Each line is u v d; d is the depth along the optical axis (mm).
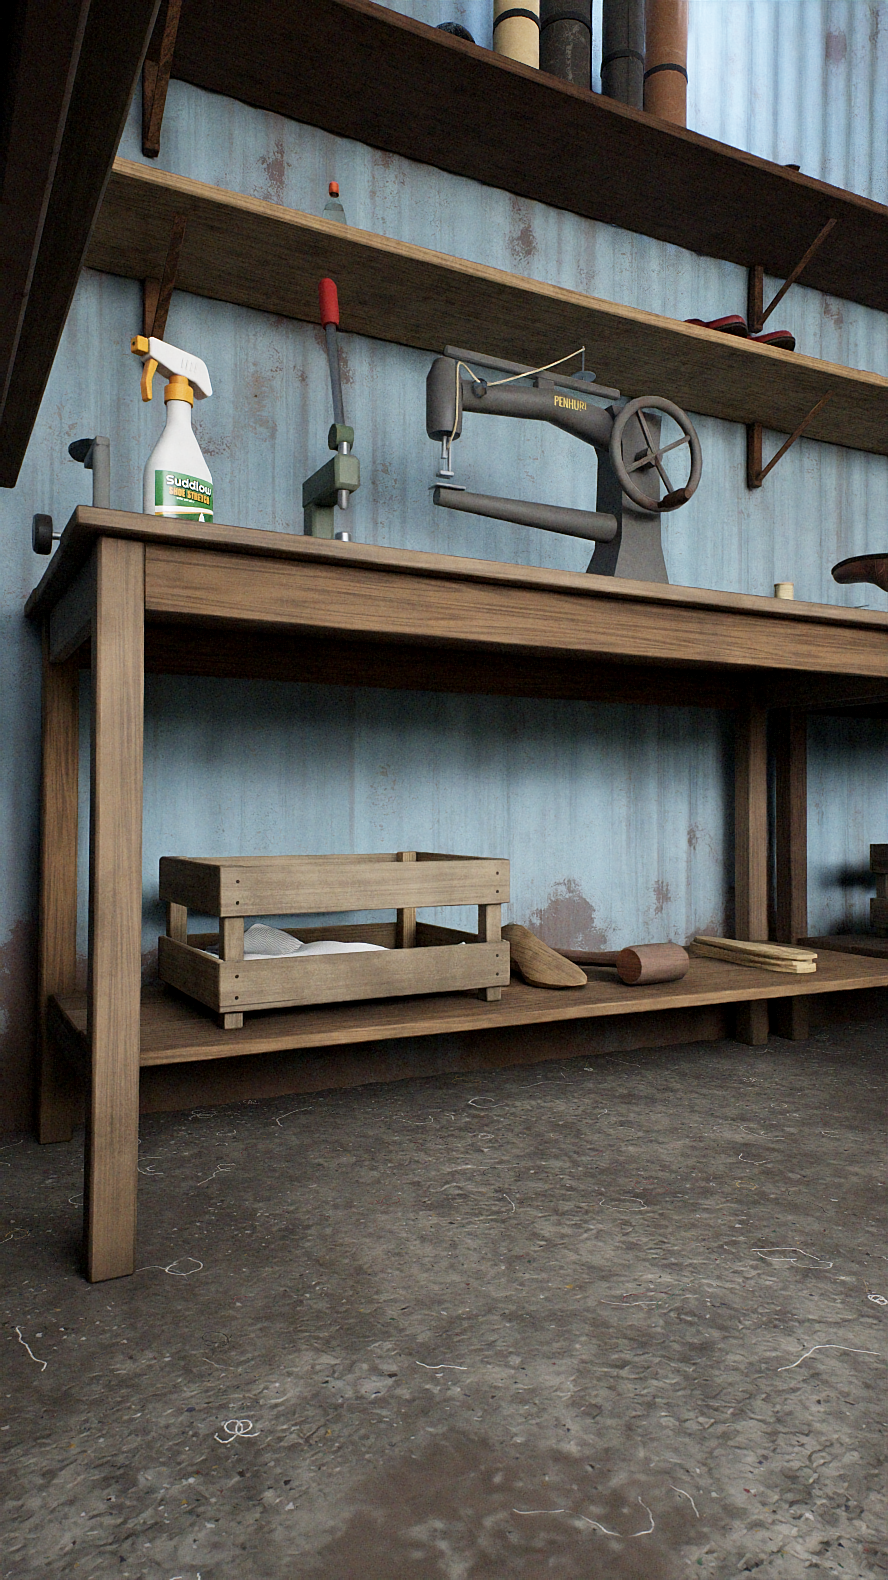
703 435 2196
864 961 1830
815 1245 1154
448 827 1899
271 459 1744
